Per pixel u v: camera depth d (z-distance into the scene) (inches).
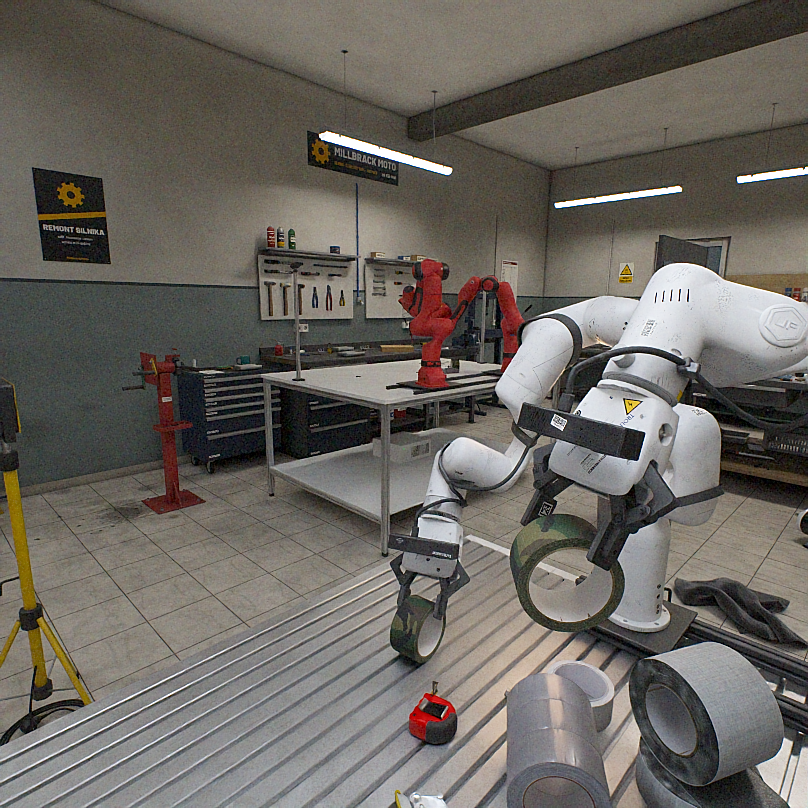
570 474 20.06
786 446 165.95
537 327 34.47
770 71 175.84
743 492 155.29
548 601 20.71
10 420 55.28
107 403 156.36
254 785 26.77
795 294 229.97
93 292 149.41
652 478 18.08
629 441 16.83
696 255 179.49
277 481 160.00
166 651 81.78
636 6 138.69
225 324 179.14
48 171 137.73
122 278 154.23
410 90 195.10
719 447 32.68
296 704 32.07
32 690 62.26
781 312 18.41
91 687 73.99
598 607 19.58
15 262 135.73
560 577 46.90
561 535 19.02
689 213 260.71
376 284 223.38
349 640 37.79
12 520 59.85
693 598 95.92
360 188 211.50
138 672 77.09
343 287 211.06
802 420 20.00
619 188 282.96
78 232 144.54
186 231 165.30
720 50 145.80
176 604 94.47
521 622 40.18
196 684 33.64
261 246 184.36
